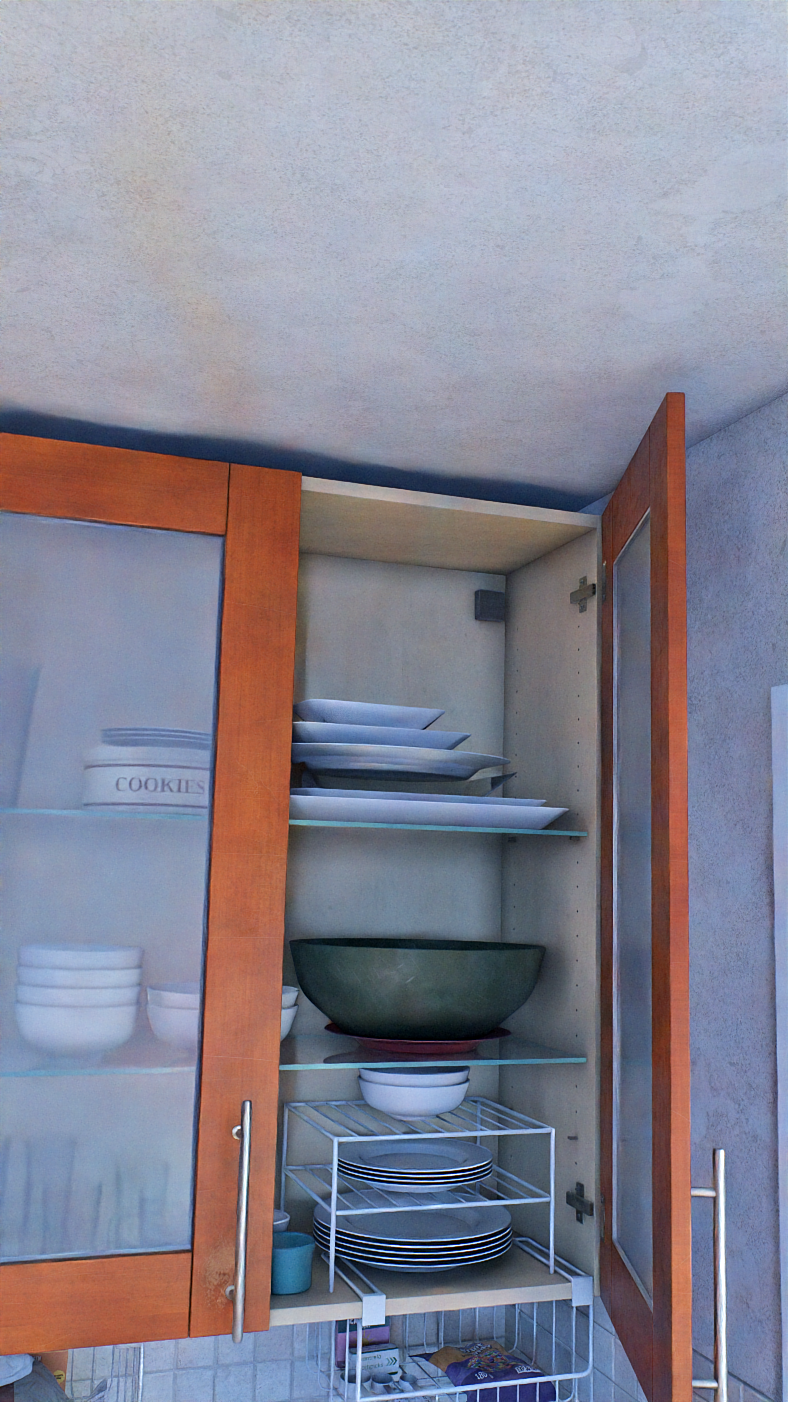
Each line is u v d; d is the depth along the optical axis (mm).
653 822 1278
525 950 1640
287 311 1192
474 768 1716
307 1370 1726
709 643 1463
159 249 1080
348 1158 1633
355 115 883
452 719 1915
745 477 1419
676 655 1226
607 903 1561
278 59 825
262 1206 1418
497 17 779
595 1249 1566
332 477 1683
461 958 1582
